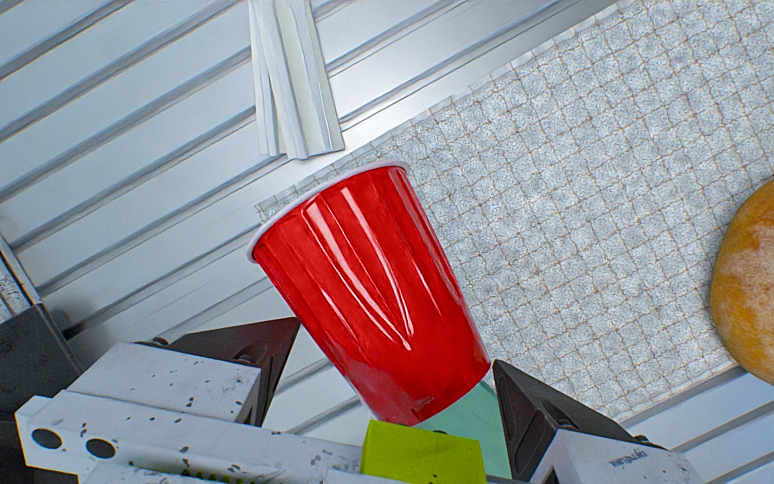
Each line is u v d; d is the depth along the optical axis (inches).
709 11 11.95
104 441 3.49
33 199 12.94
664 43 12.06
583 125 12.31
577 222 12.58
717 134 12.27
